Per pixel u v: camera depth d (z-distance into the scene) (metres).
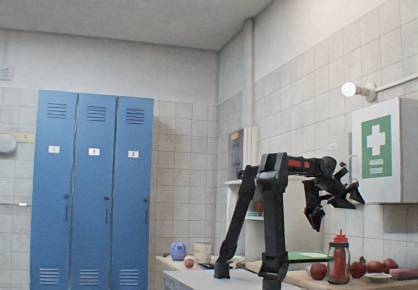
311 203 1.804
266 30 3.365
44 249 3.313
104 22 3.748
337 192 1.673
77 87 3.996
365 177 1.905
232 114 3.968
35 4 3.372
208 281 1.725
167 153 4.182
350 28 2.319
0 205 3.693
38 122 3.398
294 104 2.880
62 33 3.994
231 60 4.076
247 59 3.576
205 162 4.282
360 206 2.158
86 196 3.451
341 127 2.359
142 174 3.601
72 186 3.446
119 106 3.601
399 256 1.863
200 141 4.289
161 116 4.202
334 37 2.465
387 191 1.761
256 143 3.380
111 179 3.523
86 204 3.445
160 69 4.245
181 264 2.566
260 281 1.748
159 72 4.239
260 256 2.855
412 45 1.863
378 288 1.529
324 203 2.471
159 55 4.256
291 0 2.991
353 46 2.287
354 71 2.270
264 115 3.317
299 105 2.816
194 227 4.185
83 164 3.470
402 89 1.916
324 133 2.517
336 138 2.256
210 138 4.322
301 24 2.841
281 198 1.457
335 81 2.437
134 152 3.598
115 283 3.445
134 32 3.974
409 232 1.818
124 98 3.620
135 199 3.563
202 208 4.227
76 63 4.014
